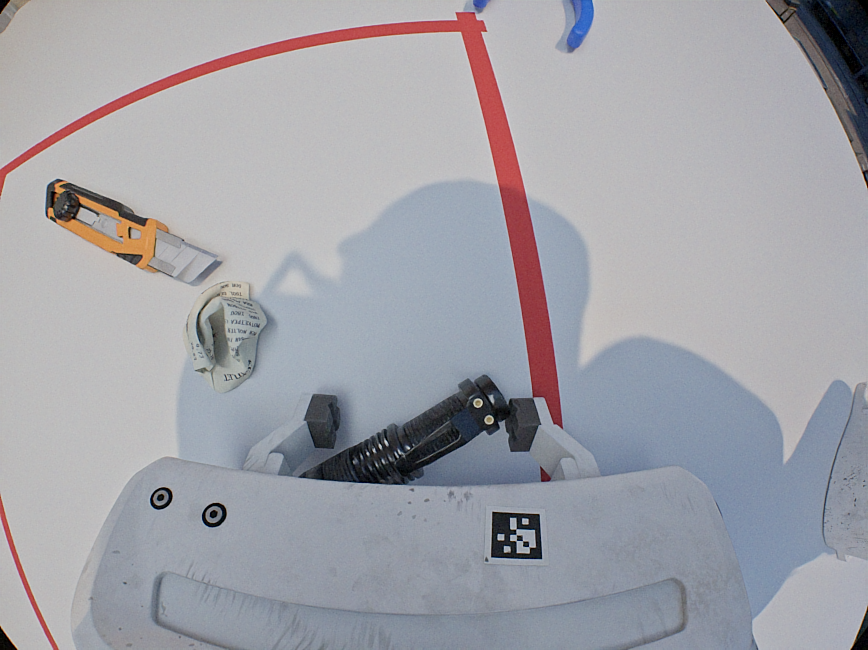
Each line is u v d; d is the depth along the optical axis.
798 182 0.186
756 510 0.154
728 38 0.203
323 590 0.067
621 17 0.192
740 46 0.203
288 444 0.118
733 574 0.062
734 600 0.055
